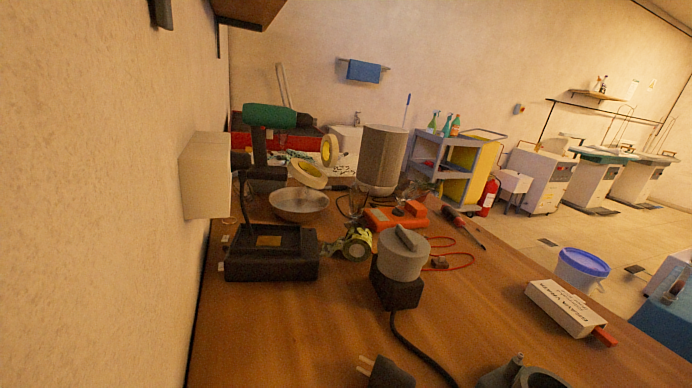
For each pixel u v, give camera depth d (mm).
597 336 400
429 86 2631
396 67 2420
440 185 2906
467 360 344
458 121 2694
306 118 687
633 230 3356
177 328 261
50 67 91
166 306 226
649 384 346
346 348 336
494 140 2573
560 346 386
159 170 216
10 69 75
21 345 76
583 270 1837
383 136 728
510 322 417
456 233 675
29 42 82
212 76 688
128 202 155
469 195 2828
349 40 2172
